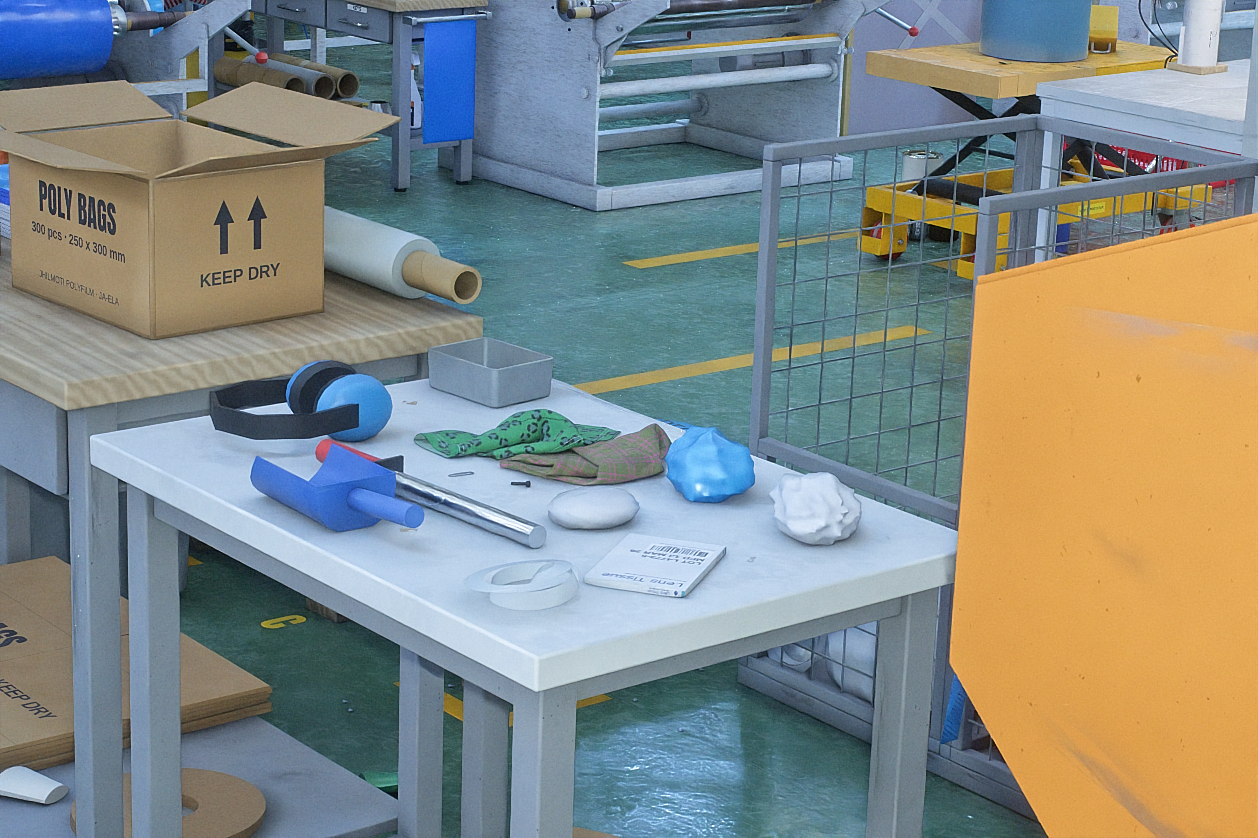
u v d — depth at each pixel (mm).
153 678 3189
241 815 3688
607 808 4255
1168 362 1652
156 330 3365
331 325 3469
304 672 4760
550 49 8721
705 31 9723
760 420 4640
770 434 6282
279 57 9626
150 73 7642
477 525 2862
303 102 3669
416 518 2752
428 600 2650
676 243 8214
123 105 3711
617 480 3027
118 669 3347
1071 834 1773
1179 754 1691
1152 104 6366
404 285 3602
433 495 2908
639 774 4386
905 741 2916
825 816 4255
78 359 3269
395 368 3518
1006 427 1765
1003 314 1752
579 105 8647
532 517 2909
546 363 3347
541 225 8394
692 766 4424
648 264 7925
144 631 3173
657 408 6459
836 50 9197
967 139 10112
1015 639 1787
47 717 3915
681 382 6691
